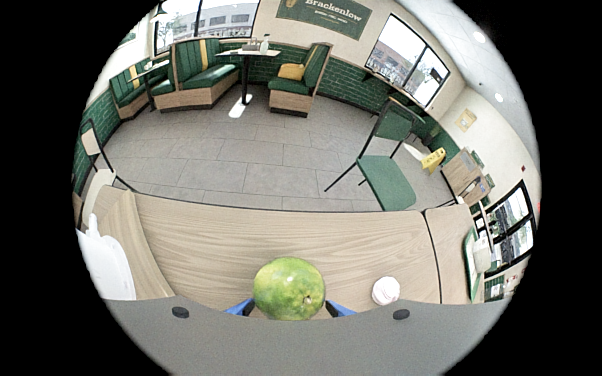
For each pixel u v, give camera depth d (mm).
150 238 89
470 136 1776
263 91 1997
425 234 216
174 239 105
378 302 120
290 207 990
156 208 111
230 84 1683
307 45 1573
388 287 124
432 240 214
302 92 1404
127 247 54
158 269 74
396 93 2315
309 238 159
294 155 1290
